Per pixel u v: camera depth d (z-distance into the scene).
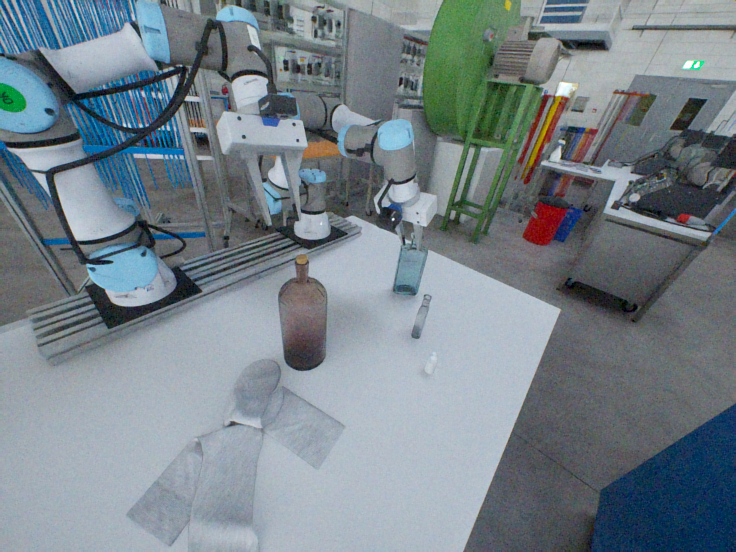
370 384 0.560
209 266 0.760
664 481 0.799
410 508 0.401
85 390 0.489
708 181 1.973
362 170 3.626
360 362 0.602
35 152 0.350
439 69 2.305
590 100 7.251
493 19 2.239
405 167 0.513
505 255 2.919
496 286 0.907
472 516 0.401
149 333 0.605
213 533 0.351
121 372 0.524
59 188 0.383
